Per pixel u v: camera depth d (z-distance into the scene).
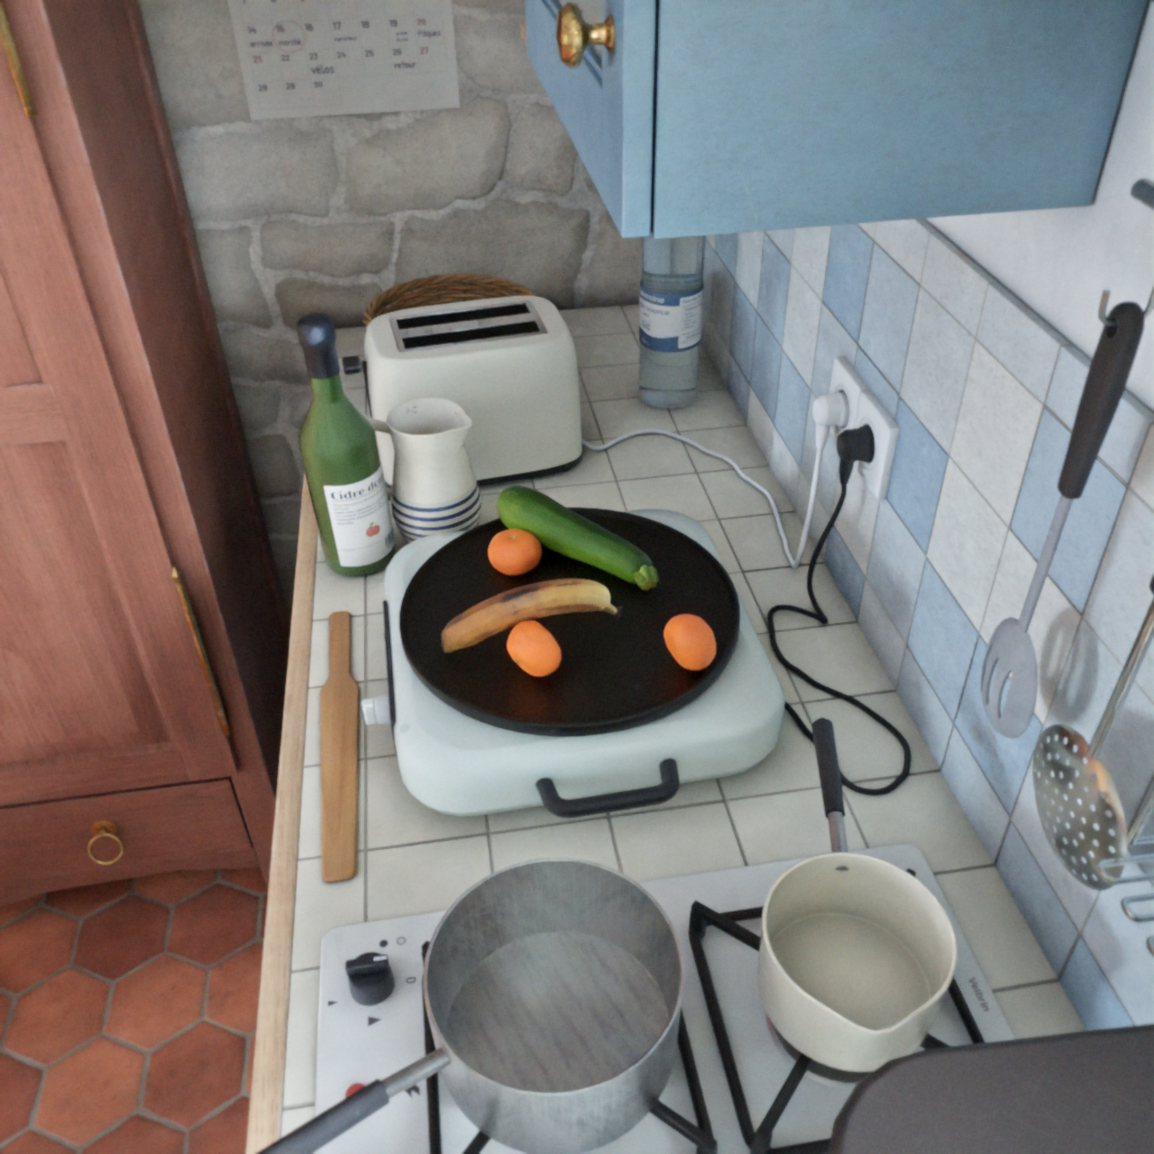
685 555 1.101
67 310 1.222
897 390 0.996
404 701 0.959
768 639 1.143
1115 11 0.620
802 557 1.256
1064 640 0.765
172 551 1.463
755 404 1.449
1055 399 0.743
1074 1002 0.805
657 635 1.003
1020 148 0.661
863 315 1.055
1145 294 0.654
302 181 1.643
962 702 0.935
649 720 0.922
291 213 1.669
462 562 1.097
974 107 0.641
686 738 0.924
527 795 0.923
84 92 1.187
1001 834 0.890
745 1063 0.772
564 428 1.366
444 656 0.984
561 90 0.843
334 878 0.904
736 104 0.617
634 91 0.606
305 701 1.079
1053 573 0.769
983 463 0.852
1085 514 0.722
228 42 1.513
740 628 1.027
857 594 1.154
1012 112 0.646
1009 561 0.829
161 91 1.537
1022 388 0.783
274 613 2.021
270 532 2.017
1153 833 0.687
